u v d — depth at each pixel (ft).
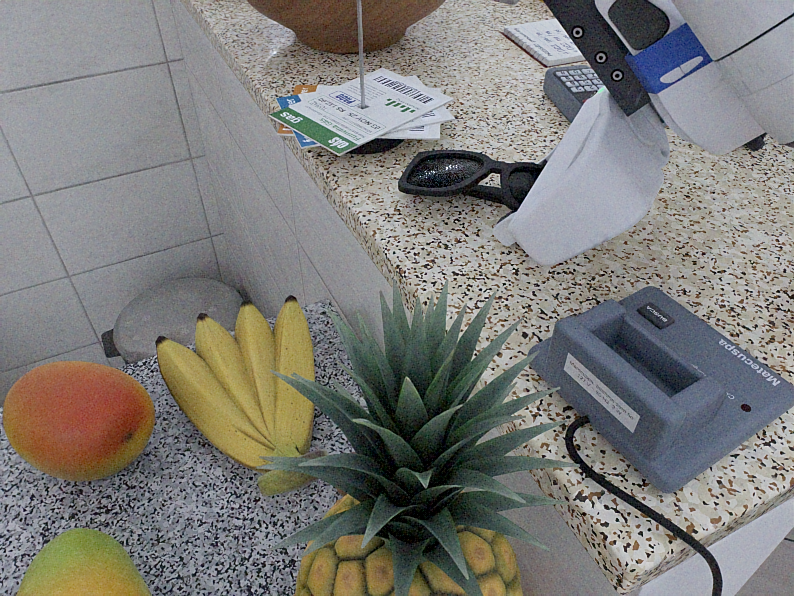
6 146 3.739
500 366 1.292
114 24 3.602
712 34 0.875
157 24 3.702
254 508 1.531
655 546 1.019
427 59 2.374
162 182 4.314
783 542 4.406
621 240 1.588
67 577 1.160
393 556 0.760
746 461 1.132
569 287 1.463
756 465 1.126
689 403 1.028
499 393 0.813
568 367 1.155
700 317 1.392
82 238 4.303
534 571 1.450
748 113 1.147
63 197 4.074
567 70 2.107
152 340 3.992
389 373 0.738
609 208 1.202
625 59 1.241
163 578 1.410
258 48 2.450
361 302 2.037
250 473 1.600
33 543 1.469
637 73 1.229
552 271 1.504
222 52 2.557
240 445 1.524
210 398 1.590
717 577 1.055
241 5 2.787
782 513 1.225
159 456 1.636
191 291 4.285
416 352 0.739
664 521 1.017
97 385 1.463
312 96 1.982
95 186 4.124
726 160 1.859
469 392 0.748
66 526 1.498
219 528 1.494
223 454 1.640
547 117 2.049
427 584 0.884
